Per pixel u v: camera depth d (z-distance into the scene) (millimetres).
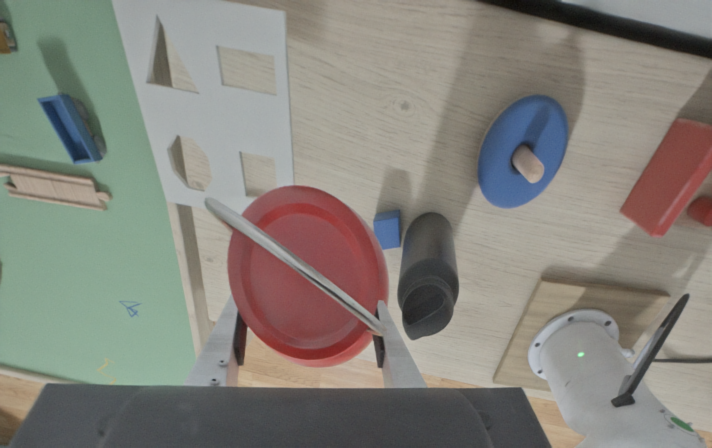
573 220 555
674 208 448
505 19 446
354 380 1435
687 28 429
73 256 738
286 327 137
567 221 556
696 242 563
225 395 60
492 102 487
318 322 137
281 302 134
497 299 633
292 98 505
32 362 920
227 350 130
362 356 730
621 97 476
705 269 584
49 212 694
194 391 61
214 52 396
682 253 572
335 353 141
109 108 588
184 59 403
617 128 493
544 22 446
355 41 468
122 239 705
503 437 86
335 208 125
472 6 443
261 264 130
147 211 669
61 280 773
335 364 189
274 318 136
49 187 656
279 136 429
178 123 435
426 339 691
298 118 516
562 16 541
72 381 942
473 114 495
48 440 74
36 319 840
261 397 60
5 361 927
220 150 444
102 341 856
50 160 642
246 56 487
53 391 81
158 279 744
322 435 54
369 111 503
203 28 387
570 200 541
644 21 446
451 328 673
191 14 383
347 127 515
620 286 606
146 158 620
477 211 557
